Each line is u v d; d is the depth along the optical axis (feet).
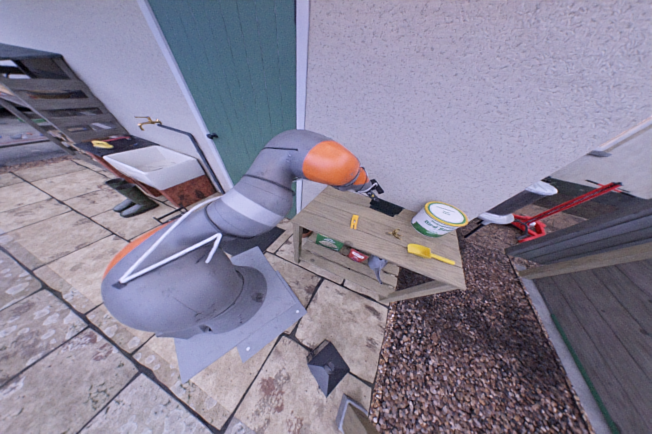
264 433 2.465
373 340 3.494
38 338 2.981
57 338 3.007
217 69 2.861
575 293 4.052
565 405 3.051
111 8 2.815
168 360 2.943
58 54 4.319
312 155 1.030
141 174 4.420
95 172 6.984
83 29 3.414
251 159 4.358
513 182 2.272
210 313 0.924
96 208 5.468
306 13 1.860
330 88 2.344
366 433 1.918
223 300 0.976
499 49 1.531
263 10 2.031
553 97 1.606
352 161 1.088
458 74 1.749
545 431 2.773
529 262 5.698
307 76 2.354
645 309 3.114
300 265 4.662
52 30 3.819
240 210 0.934
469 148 2.191
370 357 3.274
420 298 4.297
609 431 2.861
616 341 3.211
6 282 3.591
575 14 1.274
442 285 2.323
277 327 3.462
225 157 4.799
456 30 1.551
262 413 2.606
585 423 2.903
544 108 1.679
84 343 2.995
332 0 1.729
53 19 3.552
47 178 6.366
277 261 4.684
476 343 3.649
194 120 4.109
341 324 3.658
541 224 7.140
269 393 2.772
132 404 2.538
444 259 2.367
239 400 2.684
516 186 2.292
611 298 3.530
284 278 4.323
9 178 6.135
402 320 3.853
